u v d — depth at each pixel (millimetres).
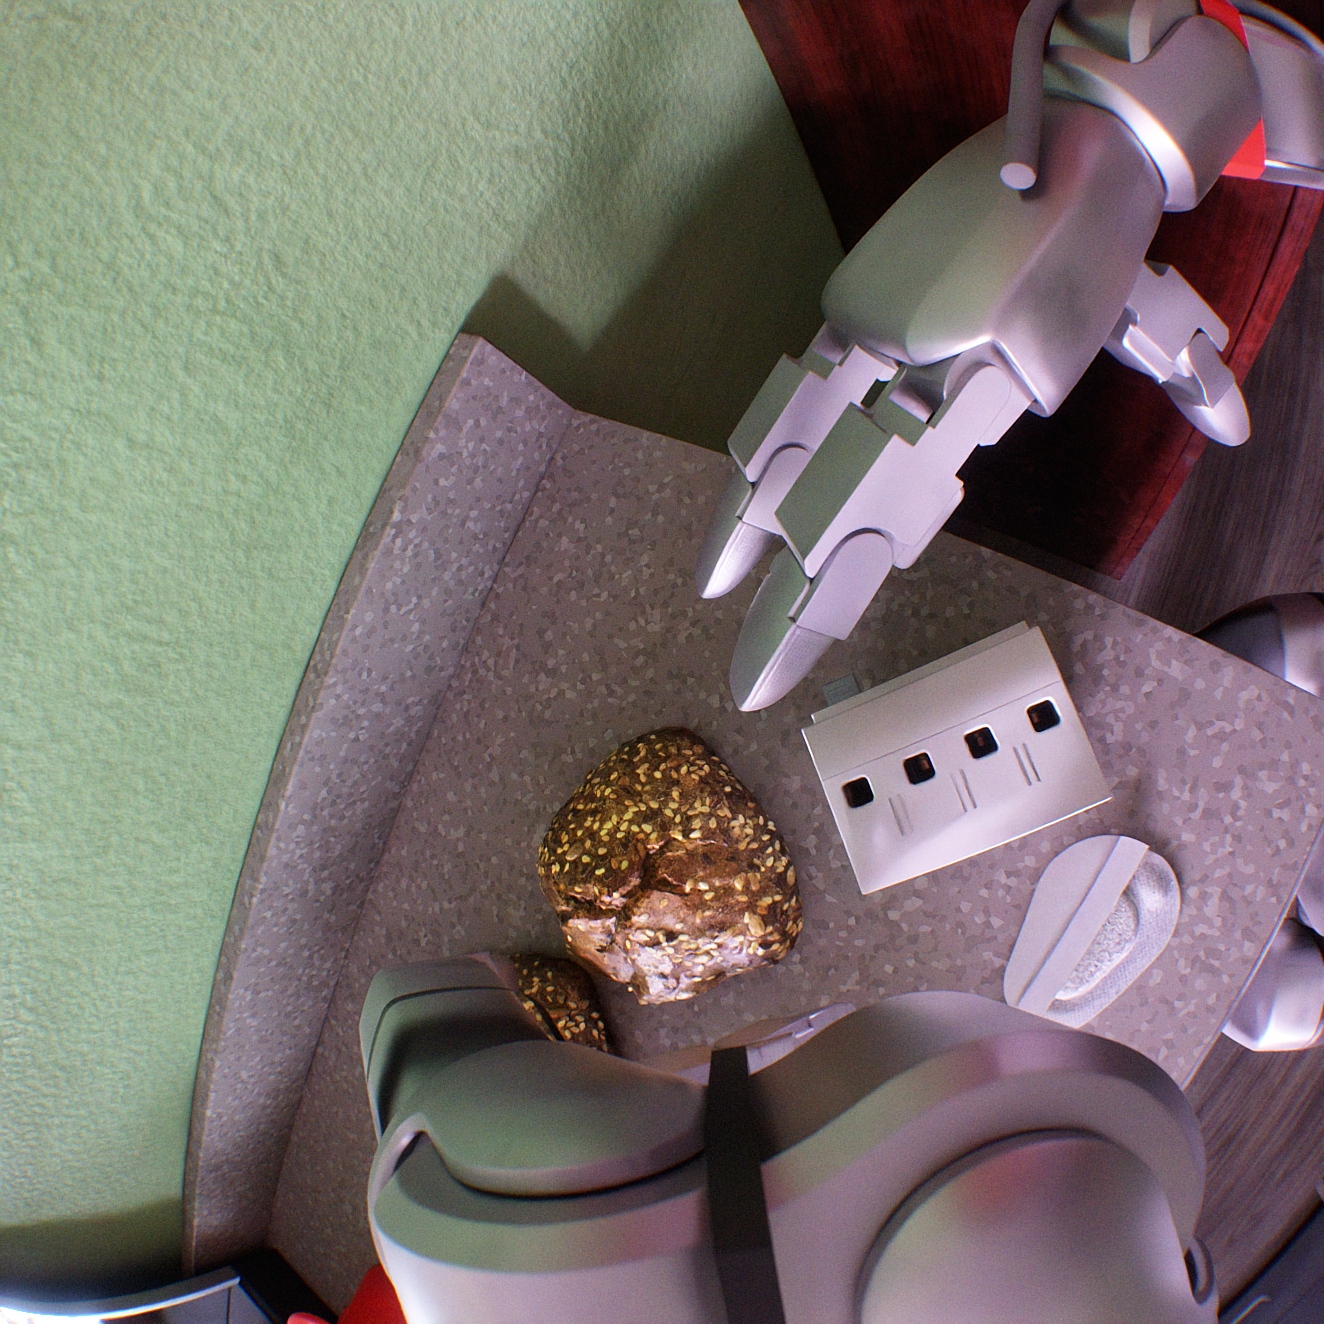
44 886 212
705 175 378
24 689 188
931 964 245
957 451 138
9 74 82
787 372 193
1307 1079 717
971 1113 59
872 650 275
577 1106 70
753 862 256
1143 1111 56
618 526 334
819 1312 51
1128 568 1001
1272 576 893
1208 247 323
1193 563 955
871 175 439
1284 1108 723
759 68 365
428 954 345
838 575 152
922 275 134
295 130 189
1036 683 170
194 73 145
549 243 313
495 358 297
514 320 319
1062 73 116
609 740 318
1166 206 131
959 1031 70
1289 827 196
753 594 300
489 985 145
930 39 289
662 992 270
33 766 198
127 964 259
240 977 303
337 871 342
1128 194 116
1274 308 330
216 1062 303
